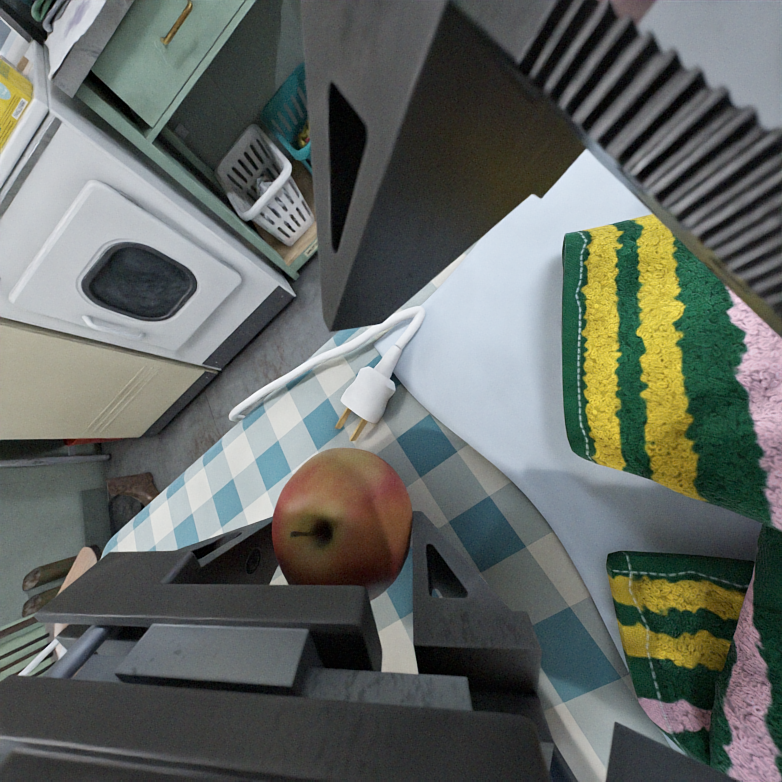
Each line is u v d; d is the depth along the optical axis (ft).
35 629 3.304
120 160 2.298
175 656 0.164
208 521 0.594
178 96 2.418
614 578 0.305
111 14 1.903
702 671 0.267
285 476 0.535
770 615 0.234
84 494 5.423
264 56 3.711
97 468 5.905
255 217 3.681
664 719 0.265
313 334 4.320
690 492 0.251
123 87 2.220
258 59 3.703
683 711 0.262
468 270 0.460
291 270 4.505
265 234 4.720
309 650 0.166
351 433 0.495
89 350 3.314
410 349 0.475
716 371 0.246
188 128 3.847
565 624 0.328
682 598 0.282
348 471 0.312
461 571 0.257
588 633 0.318
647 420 0.272
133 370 3.869
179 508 0.639
